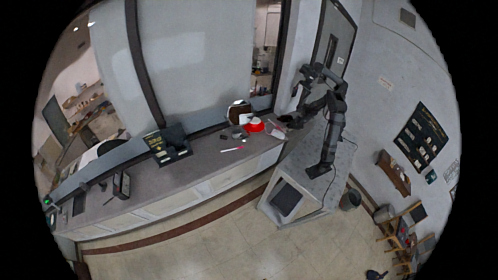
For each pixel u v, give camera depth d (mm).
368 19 469
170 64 474
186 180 576
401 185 648
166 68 475
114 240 690
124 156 553
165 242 955
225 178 1241
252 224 1247
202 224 1200
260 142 791
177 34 386
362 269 565
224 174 1173
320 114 1589
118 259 521
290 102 980
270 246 1062
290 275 790
